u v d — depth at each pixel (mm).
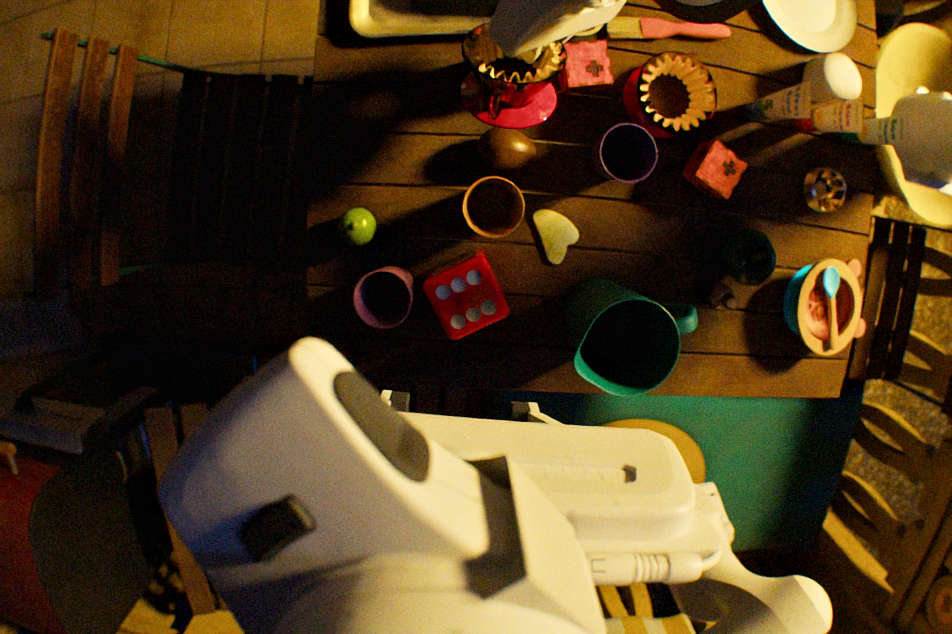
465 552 106
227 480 115
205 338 1236
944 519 953
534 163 728
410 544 107
